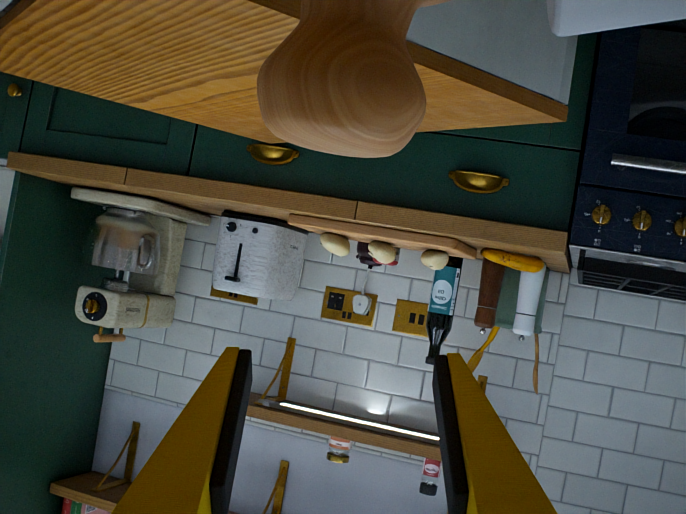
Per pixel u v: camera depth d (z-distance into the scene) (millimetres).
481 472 105
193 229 2409
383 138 209
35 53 1195
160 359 2405
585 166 1524
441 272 1937
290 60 204
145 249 2051
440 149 1640
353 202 1640
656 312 2032
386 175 1667
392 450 2190
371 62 202
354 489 2219
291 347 2288
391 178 1664
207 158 1783
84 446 2393
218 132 1781
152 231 2084
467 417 117
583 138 1585
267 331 2318
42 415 2173
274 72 207
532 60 1011
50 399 2199
